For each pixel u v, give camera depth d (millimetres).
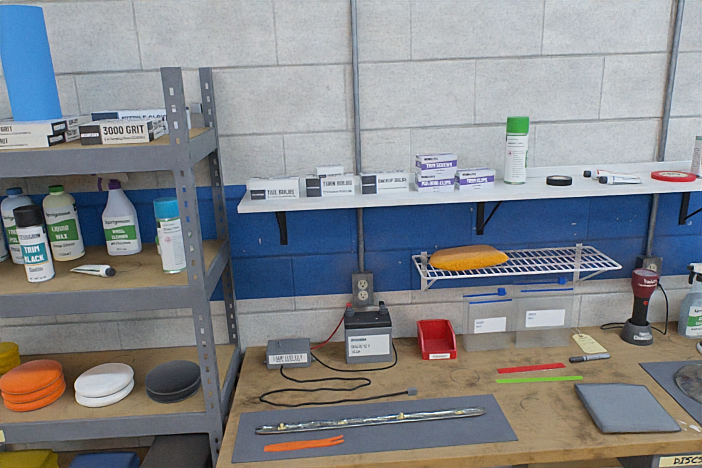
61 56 1569
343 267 1810
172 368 1581
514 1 1595
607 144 1738
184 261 1458
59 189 1540
